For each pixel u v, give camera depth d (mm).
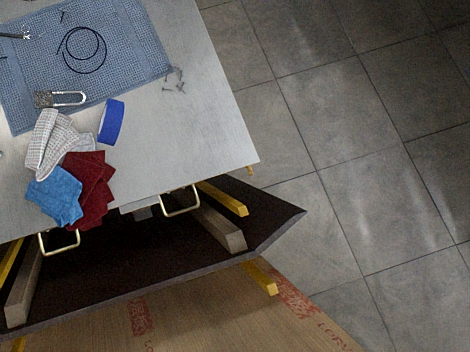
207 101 702
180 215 834
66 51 728
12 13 755
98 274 662
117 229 863
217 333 616
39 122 666
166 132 686
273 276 719
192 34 740
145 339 649
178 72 718
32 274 684
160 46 730
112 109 591
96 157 634
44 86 708
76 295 610
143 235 781
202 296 721
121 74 714
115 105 602
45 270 748
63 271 718
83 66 719
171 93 706
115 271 654
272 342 566
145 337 654
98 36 737
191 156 673
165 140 682
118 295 571
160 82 713
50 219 644
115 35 737
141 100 703
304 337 558
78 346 681
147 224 838
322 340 544
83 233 904
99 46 731
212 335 614
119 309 755
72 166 619
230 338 597
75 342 694
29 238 965
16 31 740
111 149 677
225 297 699
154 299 755
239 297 688
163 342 630
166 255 658
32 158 642
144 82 710
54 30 741
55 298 620
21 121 689
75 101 700
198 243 669
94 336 695
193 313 680
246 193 769
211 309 677
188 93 706
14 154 675
